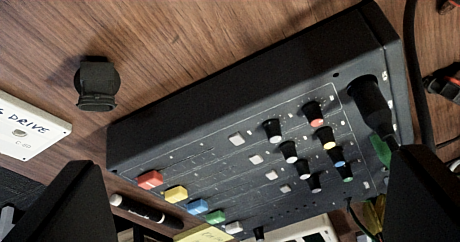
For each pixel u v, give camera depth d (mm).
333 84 260
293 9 261
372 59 245
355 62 245
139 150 294
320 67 253
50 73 271
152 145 290
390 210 97
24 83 275
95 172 96
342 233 724
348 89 264
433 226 74
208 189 361
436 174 78
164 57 277
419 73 196
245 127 285
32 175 376
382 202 537
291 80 259
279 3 255
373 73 258
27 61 259
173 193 339
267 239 575
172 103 303
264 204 415
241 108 268
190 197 369
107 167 302
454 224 66
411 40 207
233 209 412
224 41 274
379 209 556
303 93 263
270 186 379
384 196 525
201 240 591
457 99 329
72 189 86
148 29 254
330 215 627
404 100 292
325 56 256
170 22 252
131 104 314
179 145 290
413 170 83
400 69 259
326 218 560
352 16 262
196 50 277
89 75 251
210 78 297
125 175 313
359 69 252
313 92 264
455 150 499
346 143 333
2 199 1840
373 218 580
